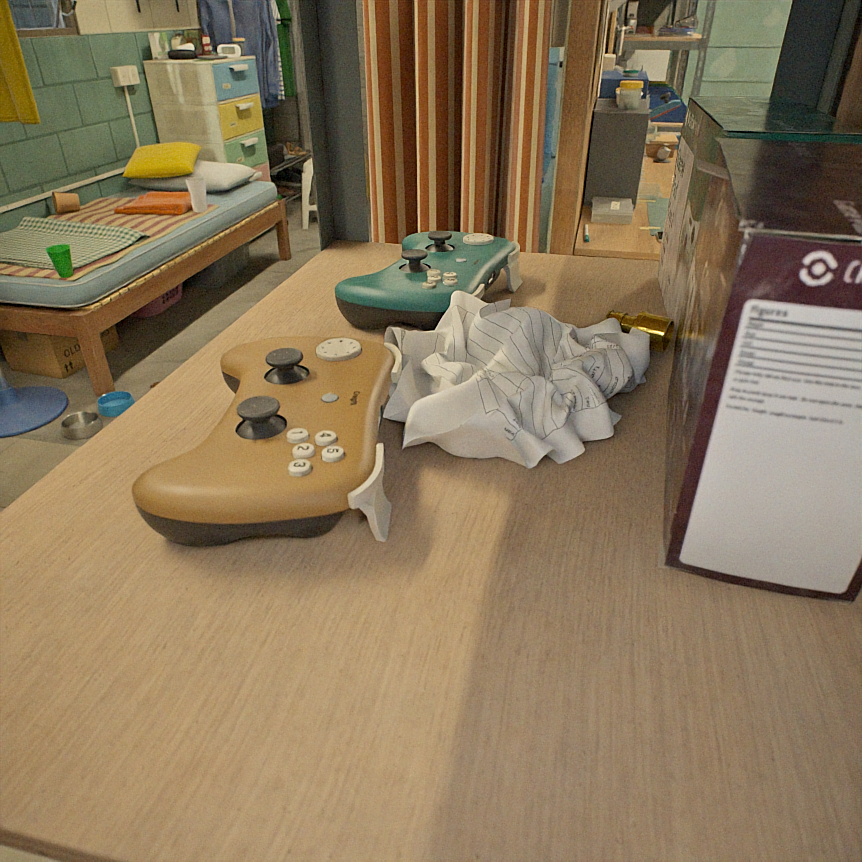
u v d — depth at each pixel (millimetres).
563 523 292
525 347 380
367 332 465
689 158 454
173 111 3921
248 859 177
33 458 2335
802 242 193
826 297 197
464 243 526
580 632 241
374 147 1538
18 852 1244
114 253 2765
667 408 368
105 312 2627
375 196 1598
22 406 2554
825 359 206
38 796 192
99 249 2761
